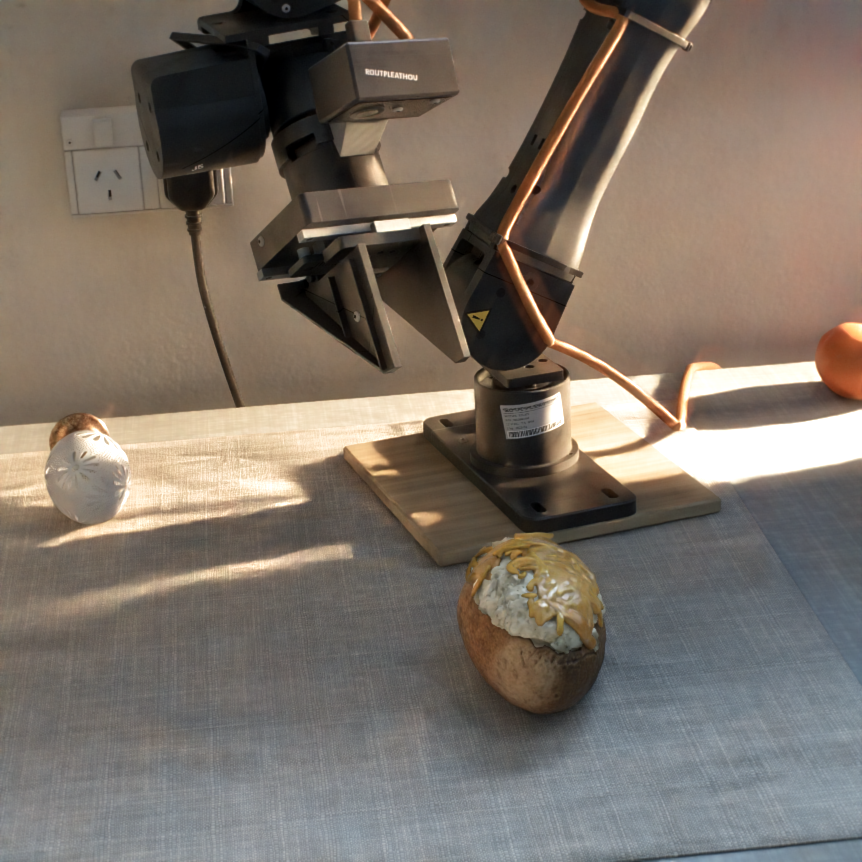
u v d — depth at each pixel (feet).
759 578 3.840
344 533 4.119
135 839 3.100
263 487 4.358
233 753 3.329
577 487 4.112
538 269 4.025
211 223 4.842
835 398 4.707
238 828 3.116
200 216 4.663
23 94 4.681
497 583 3.377
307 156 3.741
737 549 3.963
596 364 4.401
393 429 4.634
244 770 3.278
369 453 4.417
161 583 3.939
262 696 3.503
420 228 3.716
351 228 3.671
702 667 3.529
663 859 2.997
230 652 3.659
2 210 4.774
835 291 5.085
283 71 3.774
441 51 3.605
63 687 3.565
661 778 3.197
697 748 3.279
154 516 4.240
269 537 4.117
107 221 4.812
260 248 3.763
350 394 5.041
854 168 4.972
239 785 3.235
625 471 4.262
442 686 3.508
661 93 4.849
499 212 4.044
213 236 4.854
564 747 3.301
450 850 3.034
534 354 4.098
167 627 3.763
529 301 4.015
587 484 4.124
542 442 4.164
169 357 4.953
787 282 5.062
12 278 4.837
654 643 3.620
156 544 4.109
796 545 3.979
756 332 5.102
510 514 4.052
